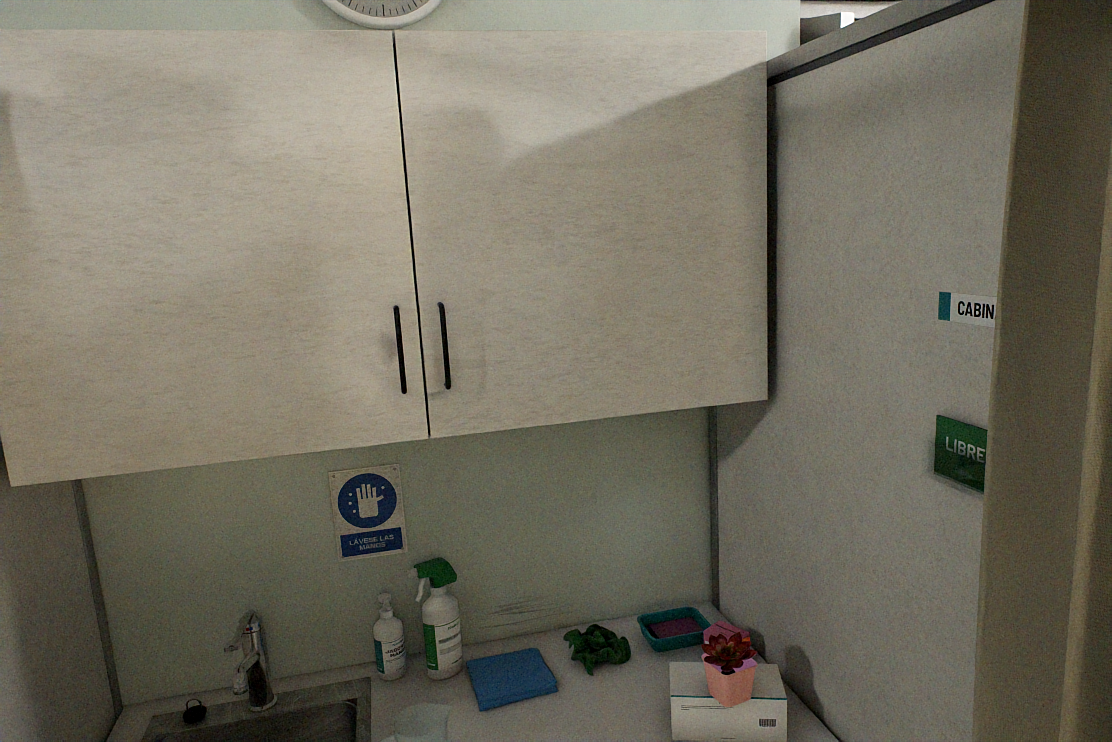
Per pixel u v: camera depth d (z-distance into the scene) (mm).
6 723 1057
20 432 1073
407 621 1577
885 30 985
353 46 1087
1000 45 817
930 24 911
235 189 1083
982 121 850
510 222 1183
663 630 1589
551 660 1538
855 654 1199
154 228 1068
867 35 1020
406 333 1175
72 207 1040
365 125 1109
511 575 1614
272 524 1478
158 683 1479
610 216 1219
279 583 1501
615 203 1217
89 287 1062
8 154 1012
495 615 1621
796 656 1385
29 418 1072
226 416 1134
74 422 1087
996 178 839
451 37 1116
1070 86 634
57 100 1014
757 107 1245
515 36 1137
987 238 860
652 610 1709
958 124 885
